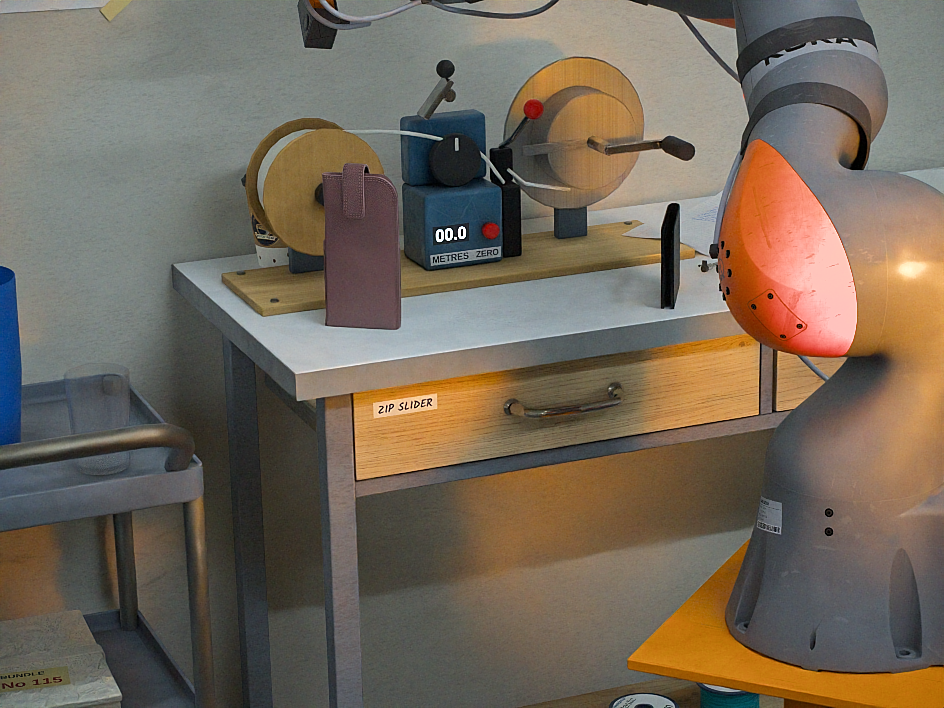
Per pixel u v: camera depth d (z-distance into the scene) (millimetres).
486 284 2842
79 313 2955
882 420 2216
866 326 2176
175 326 3008
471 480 3229
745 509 3410
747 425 2846
